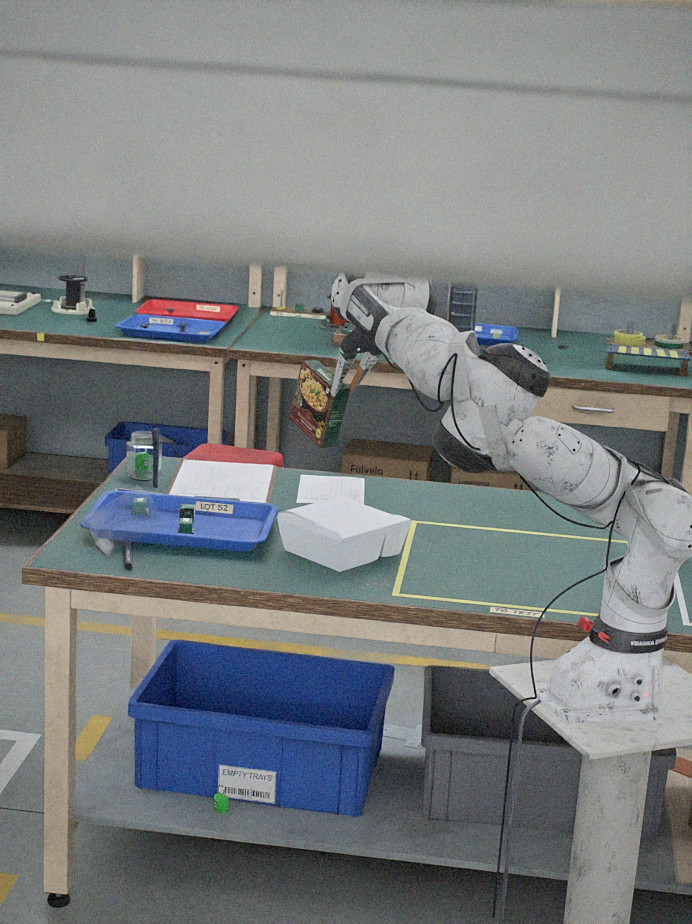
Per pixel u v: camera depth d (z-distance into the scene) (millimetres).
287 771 3235
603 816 2662
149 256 570
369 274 562
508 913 3269
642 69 568
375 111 578
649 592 2540
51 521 5460
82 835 3465
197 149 579
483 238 562
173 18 584
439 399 2469
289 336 5078
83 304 5224
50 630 3013
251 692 3557
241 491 3460
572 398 4783
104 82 589
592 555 3205
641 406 4763
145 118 584
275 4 578
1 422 5627
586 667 2571
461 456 2430
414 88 579
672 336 5211
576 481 2410
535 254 559
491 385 2405
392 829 3202
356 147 575
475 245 562
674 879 3081
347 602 2883
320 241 567
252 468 3631
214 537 3077
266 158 576
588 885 2706
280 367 4904
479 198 566
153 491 3436
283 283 5476
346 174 572
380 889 3327
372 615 2884
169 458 3684
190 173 577
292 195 572
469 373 2439
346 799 3233
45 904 3198
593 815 2672
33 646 4429
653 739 2503
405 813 3268
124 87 588
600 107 571
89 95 588
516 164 568
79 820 3185
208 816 3208
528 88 576
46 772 3101
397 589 2952
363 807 3282
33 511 5551
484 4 569
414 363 2468
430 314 2753
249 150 578
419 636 2927
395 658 4500
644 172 564
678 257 555
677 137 566
